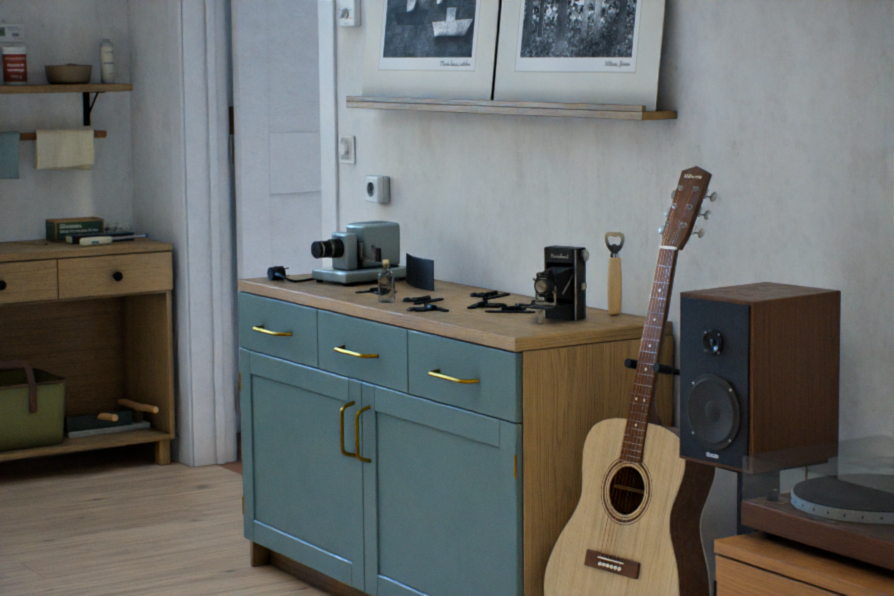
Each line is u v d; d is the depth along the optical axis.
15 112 6.542
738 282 4.124
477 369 4.206
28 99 6.562
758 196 4.050
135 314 6.708
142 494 6.133
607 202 4.490
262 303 5.049
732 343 3.587
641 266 4.401
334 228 5.567
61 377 6.404
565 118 4.603
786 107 3.958
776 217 4.009
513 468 4.117
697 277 4.237
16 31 6.489
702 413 3.661
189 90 6.383
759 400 3.577
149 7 6.558
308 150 6.606
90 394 6.764
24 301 6.214
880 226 3.761
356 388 4.663
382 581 4.627
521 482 4.121
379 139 5.340
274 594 4.996
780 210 3.997
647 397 3.976
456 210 5.037
